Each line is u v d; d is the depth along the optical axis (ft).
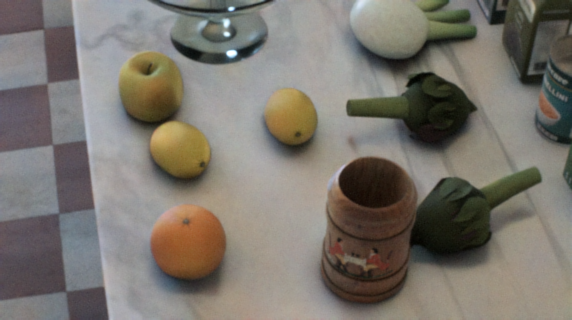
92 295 6.582
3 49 8.180
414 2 4.474
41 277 6.665
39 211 7.045
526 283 3.592
